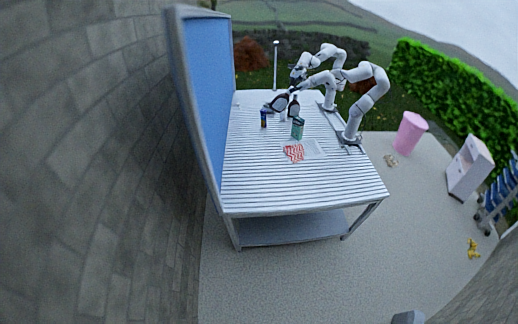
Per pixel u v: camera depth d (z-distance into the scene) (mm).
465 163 1518
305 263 1364
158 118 899
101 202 435
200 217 1592
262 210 913
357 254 1365
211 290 1192
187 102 476
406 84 5254
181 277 945
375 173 1071
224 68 1299
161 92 920
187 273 1056
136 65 634
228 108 1542
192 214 1379
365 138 2660
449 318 397
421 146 2517
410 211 1612
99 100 434
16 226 106
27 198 156
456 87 2942
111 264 407
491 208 990
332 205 930
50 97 228
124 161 592
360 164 1139
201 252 1448
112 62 468
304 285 1216
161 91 919
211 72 838
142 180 718
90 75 370
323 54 1227
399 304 895
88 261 310
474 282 547
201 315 1018
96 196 415
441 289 813
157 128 889
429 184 1867
